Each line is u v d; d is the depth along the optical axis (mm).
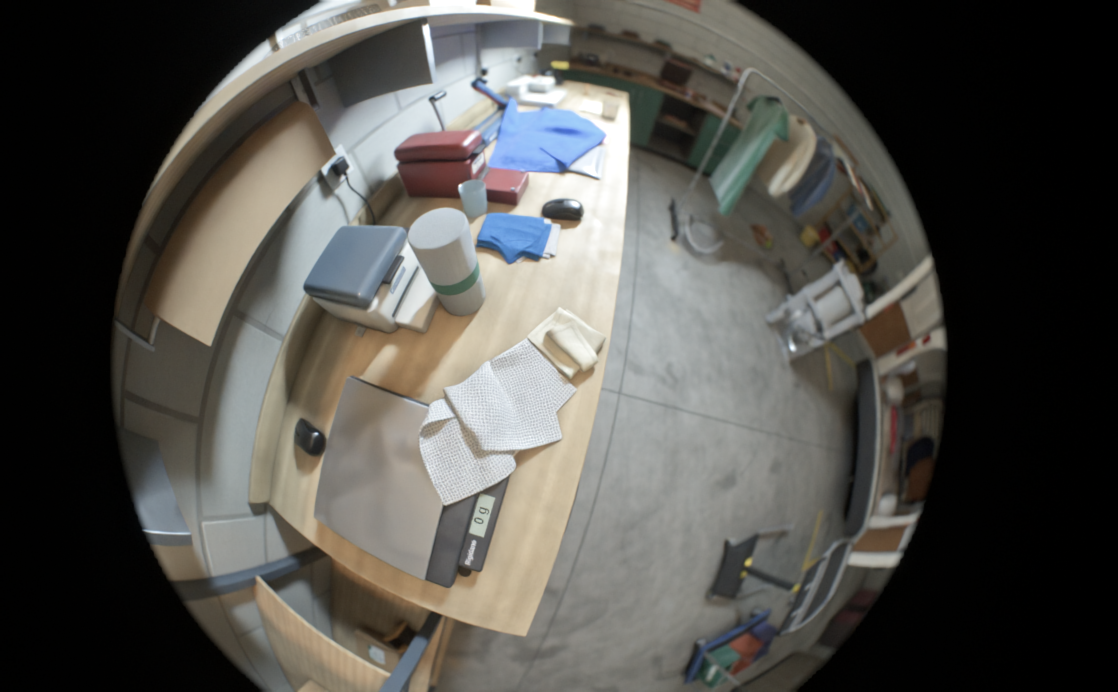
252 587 200
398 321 453
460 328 478
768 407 1328
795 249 1875
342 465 354
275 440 390
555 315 474
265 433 359
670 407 1336
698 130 1582
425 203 587
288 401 429
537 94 820
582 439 423
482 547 341
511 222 536
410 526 332
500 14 186
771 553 999
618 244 545
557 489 399
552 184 608
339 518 326
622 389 1365
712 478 1211
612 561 1095
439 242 302
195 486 143
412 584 338
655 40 833
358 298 347
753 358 1431
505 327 479
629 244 1663
